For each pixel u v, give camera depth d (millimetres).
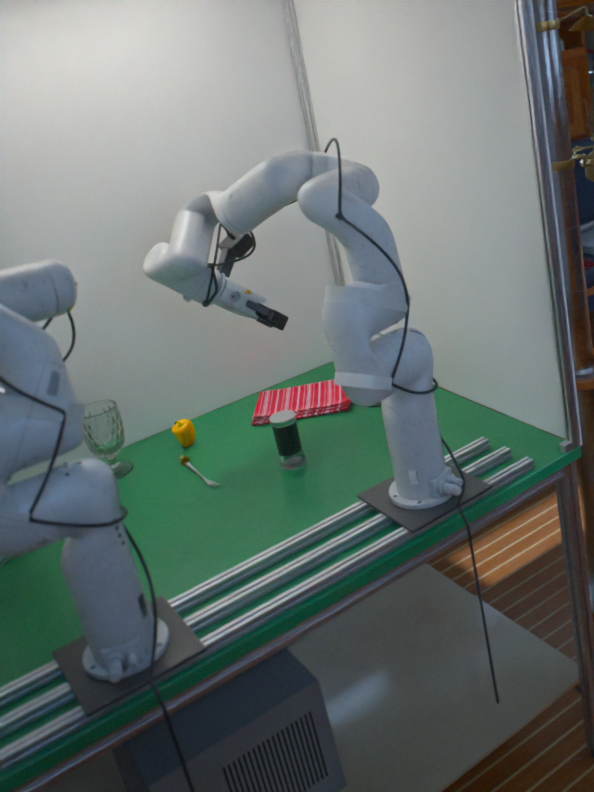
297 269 2212
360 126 2009
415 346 1497
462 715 1861
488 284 1813
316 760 1659
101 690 1196
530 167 1609
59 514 1139
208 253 1639
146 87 1900
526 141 1596
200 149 2002
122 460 1920
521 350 1794
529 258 1688
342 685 1989
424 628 2144
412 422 1512
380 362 1437
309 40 2070
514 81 1573
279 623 1340
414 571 2369
